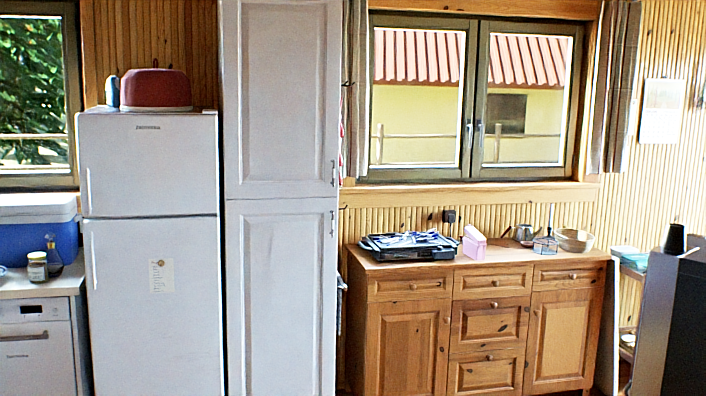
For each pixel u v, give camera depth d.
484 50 3.403
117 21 2.906
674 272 1.932
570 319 3.333
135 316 2.599
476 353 3.234
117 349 2.609
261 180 2.640
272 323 2.775
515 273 3.196
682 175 3.833
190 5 2.969
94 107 2.763
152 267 2.574
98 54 2.915
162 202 2.532
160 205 2.532
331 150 2.678
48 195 2.863
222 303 3.283
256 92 2.555
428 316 3.128
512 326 3.255
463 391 3.272
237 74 2.522
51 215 2.708
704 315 1.879
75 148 3.012
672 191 3.839
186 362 2.692
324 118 2.645
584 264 3.282
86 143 2.417
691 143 3.802
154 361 2.658
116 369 2.625
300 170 2.665
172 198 2.538
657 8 3.559
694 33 3.651
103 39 2.908
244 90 2.547
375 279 3.015
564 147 3.649
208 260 2.625
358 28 3.040
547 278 3.247
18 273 2.654
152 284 2.588
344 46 3.057
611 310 3.371
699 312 1.889
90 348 2.862
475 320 3.194
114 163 2.457
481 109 3.469
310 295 2.790
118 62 2.944
